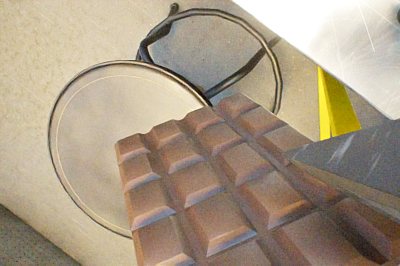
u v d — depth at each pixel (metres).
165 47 1.348
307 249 0.089
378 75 0.272
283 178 0.117
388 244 0.084
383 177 0.060
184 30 1.309
